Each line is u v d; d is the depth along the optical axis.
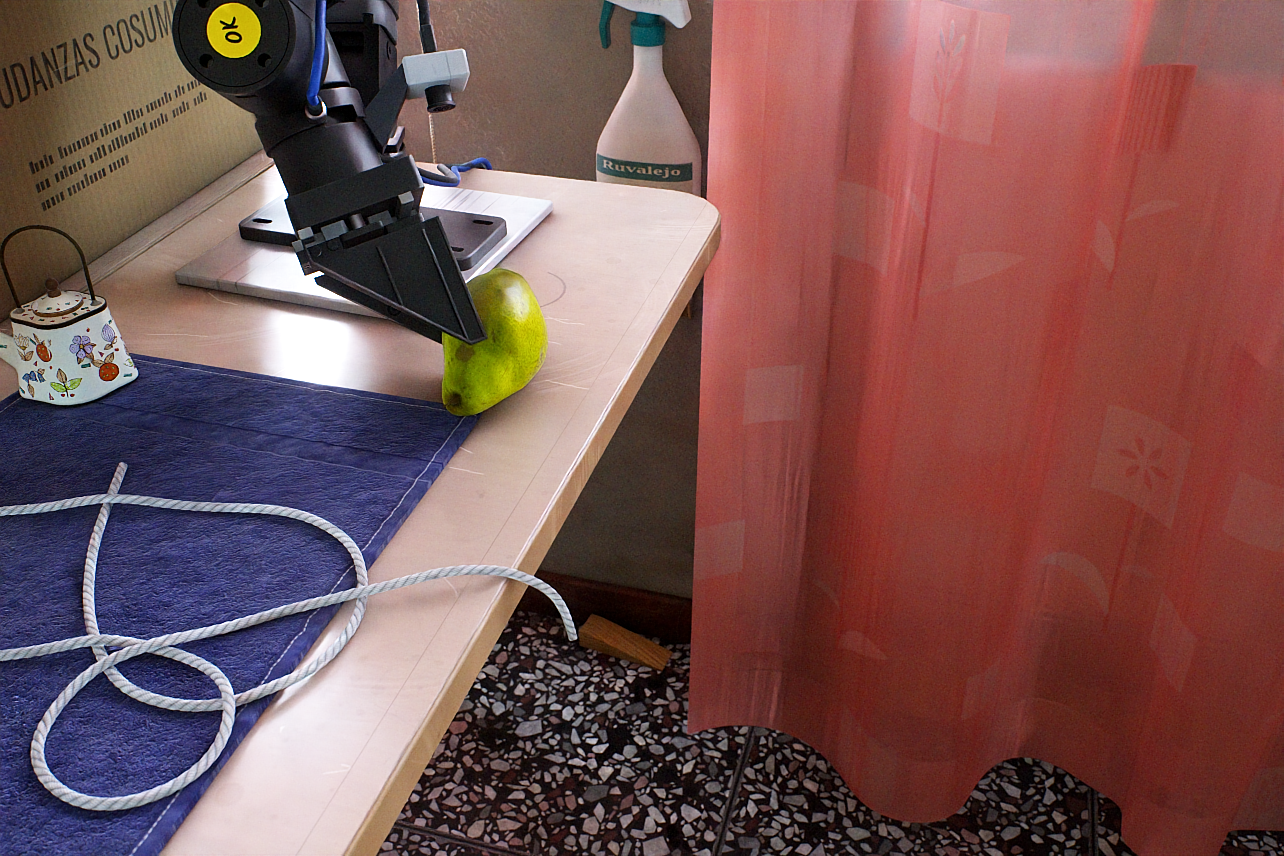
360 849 0.459
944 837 1.344
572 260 0.873
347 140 0.661
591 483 1.520
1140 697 1.246
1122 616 1.234
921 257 1.006
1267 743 1.177
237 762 0.485
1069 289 0.993
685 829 1.355
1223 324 1.023
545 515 0.623
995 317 0.994
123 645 0.527
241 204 0.959
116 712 0.502
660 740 1.465
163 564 0.581
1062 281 0.984
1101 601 1.251
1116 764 1.315
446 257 0.661
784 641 1.370
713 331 1.134
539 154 1.295
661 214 0.942
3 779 0.472
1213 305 1.029
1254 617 1.075
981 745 1.318
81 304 0.688
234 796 0.470
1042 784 1.405
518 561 0.592
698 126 1.227
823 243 1.108
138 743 0.488
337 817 0.462
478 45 1.249
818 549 1.287
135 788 0.468
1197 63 1.098
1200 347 1.053
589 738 1.468
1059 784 1.405
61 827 0.453
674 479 1.479
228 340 0.774
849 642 1.296
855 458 1.195
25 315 0.680
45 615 0.551
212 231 0.916
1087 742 1.340
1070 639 1.298
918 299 1.025
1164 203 1.033
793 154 1.063
